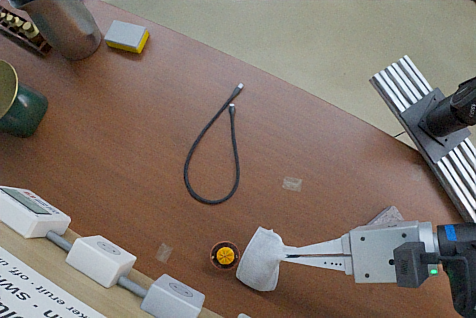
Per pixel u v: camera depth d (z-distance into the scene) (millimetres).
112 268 407
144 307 397
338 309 547
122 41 623
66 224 498
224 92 636
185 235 572
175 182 593
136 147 606
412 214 590
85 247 412
